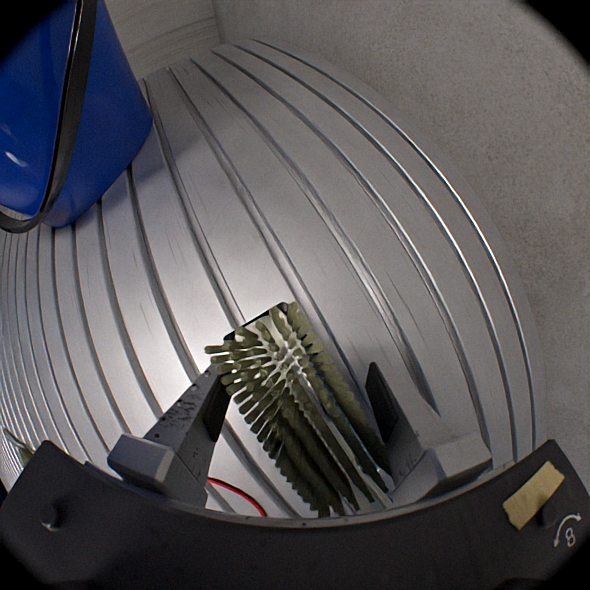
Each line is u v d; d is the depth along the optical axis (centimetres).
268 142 18.2
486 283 15.3
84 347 14.0
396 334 15.8
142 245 15.8
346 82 18.9
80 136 9.0
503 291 16.0
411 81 16.0
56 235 15.5
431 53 10.2
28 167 6.1
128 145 15.0
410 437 5.0
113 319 14.4
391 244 15.5
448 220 16.0
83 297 14.6
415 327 14.7
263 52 20.6
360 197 16.0
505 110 8.7
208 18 27.8
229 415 13.7
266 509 12.5
